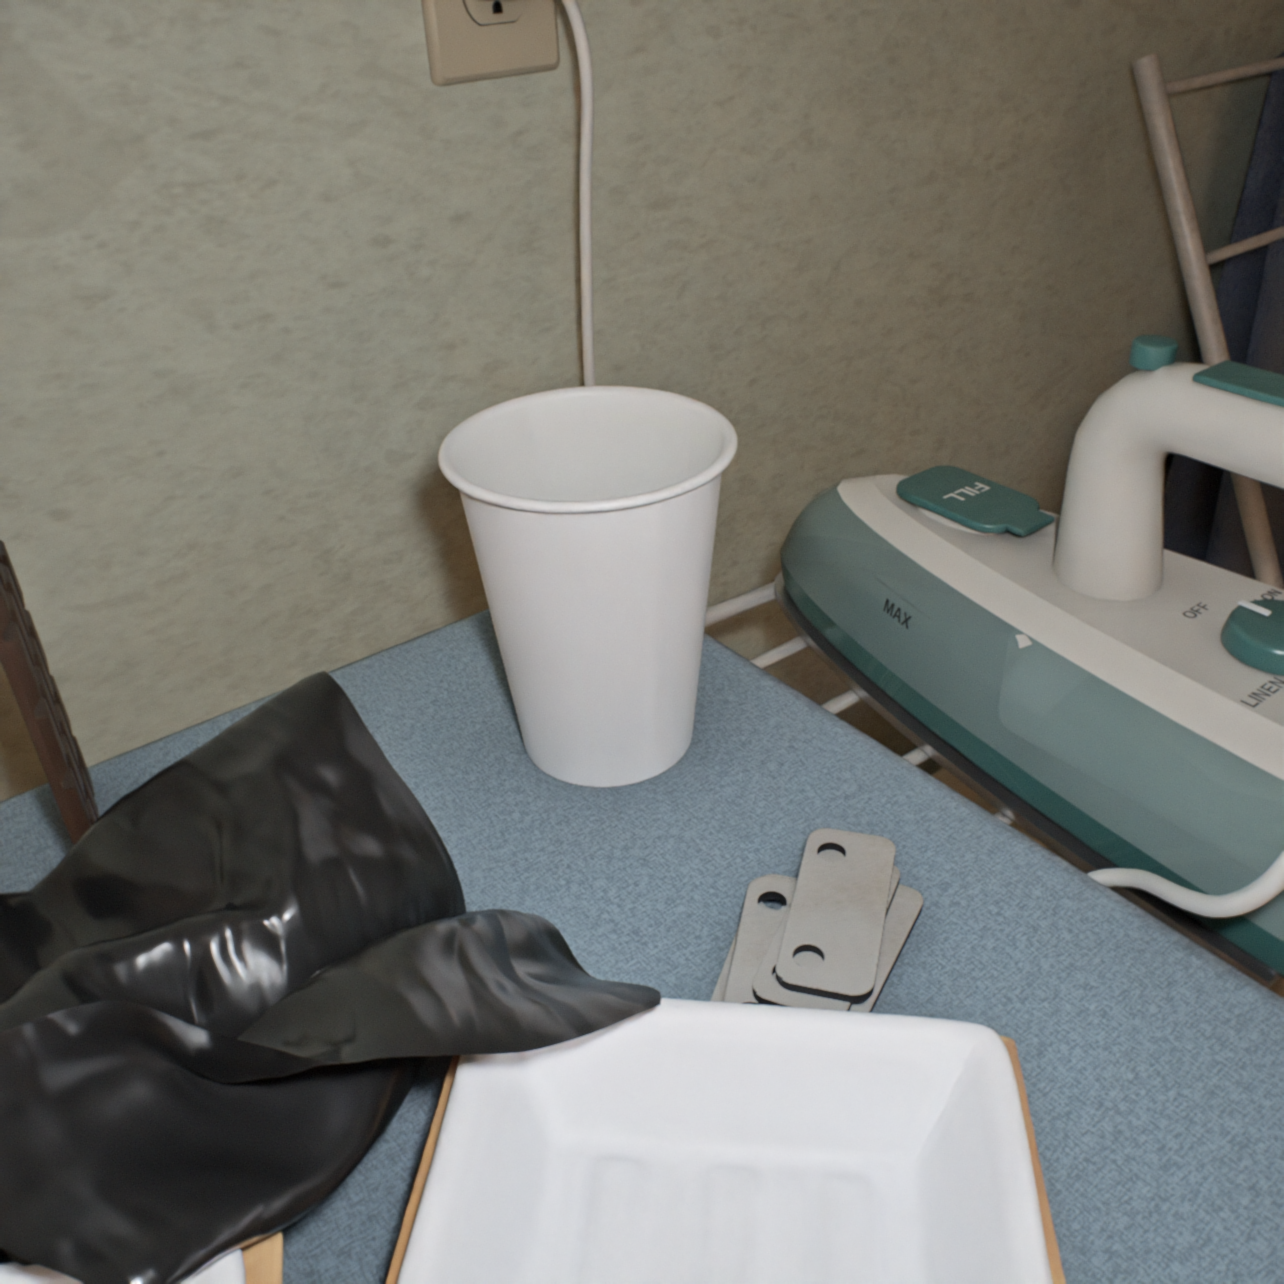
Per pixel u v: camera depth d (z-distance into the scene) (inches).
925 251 31.36
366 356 22.90
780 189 27.47
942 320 32.96
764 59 25.70
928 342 32.98
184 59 18.90
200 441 21.61
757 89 25.91
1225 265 37.29
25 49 17.57
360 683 17.82
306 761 12.38
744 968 12.30
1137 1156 10.87
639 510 13.04
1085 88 32.58
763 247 27.89
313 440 22.95
